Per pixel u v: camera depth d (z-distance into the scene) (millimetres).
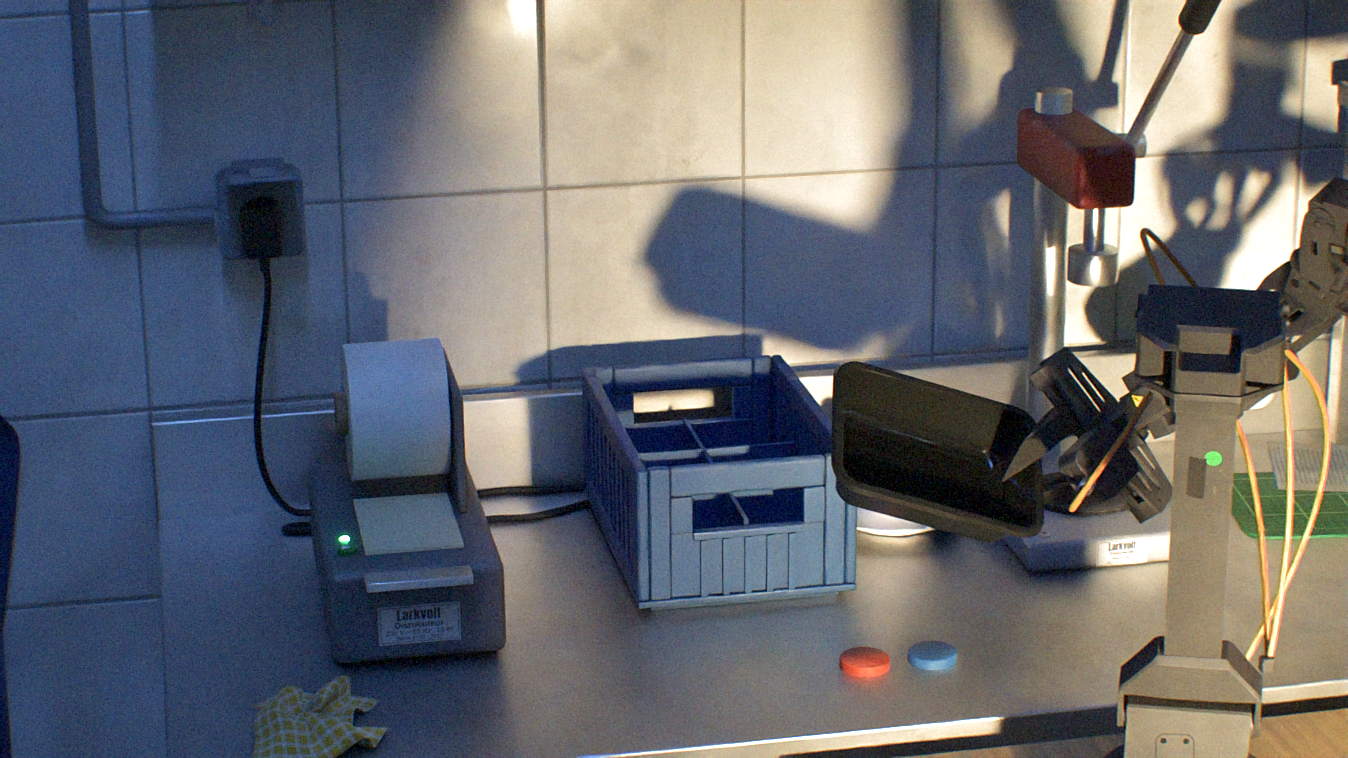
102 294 2567
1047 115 2545
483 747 2123
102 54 2495
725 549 2359
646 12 2585
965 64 2665
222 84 2527
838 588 2393
